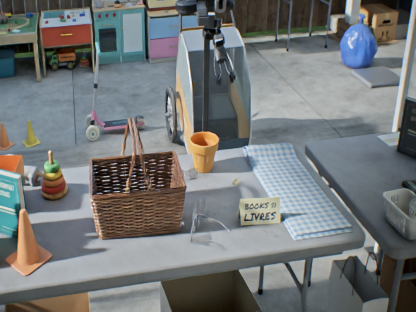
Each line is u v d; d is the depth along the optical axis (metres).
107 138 4.583
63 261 1.966
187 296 2.646
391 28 6.431
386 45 6.375
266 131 4.580
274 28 6.912
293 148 2.578
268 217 2.110
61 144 4.520
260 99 5.162
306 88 5.350
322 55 6.162
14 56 6.088
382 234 2.064
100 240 2.064
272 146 2.579
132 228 2.058
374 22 6.389
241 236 2.052
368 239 3.287
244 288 2.554
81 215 2.211
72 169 2.537
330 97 5.139
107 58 6.182
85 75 5.903
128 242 2.047
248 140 4.025
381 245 2.059
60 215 2.217
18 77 5.930
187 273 1.943
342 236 2.028
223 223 2.127
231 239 2.038
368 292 2.578
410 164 2.500
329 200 2.227
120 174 2.248
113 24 6.030
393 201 2.152
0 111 5.156
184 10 2.867
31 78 5.887
